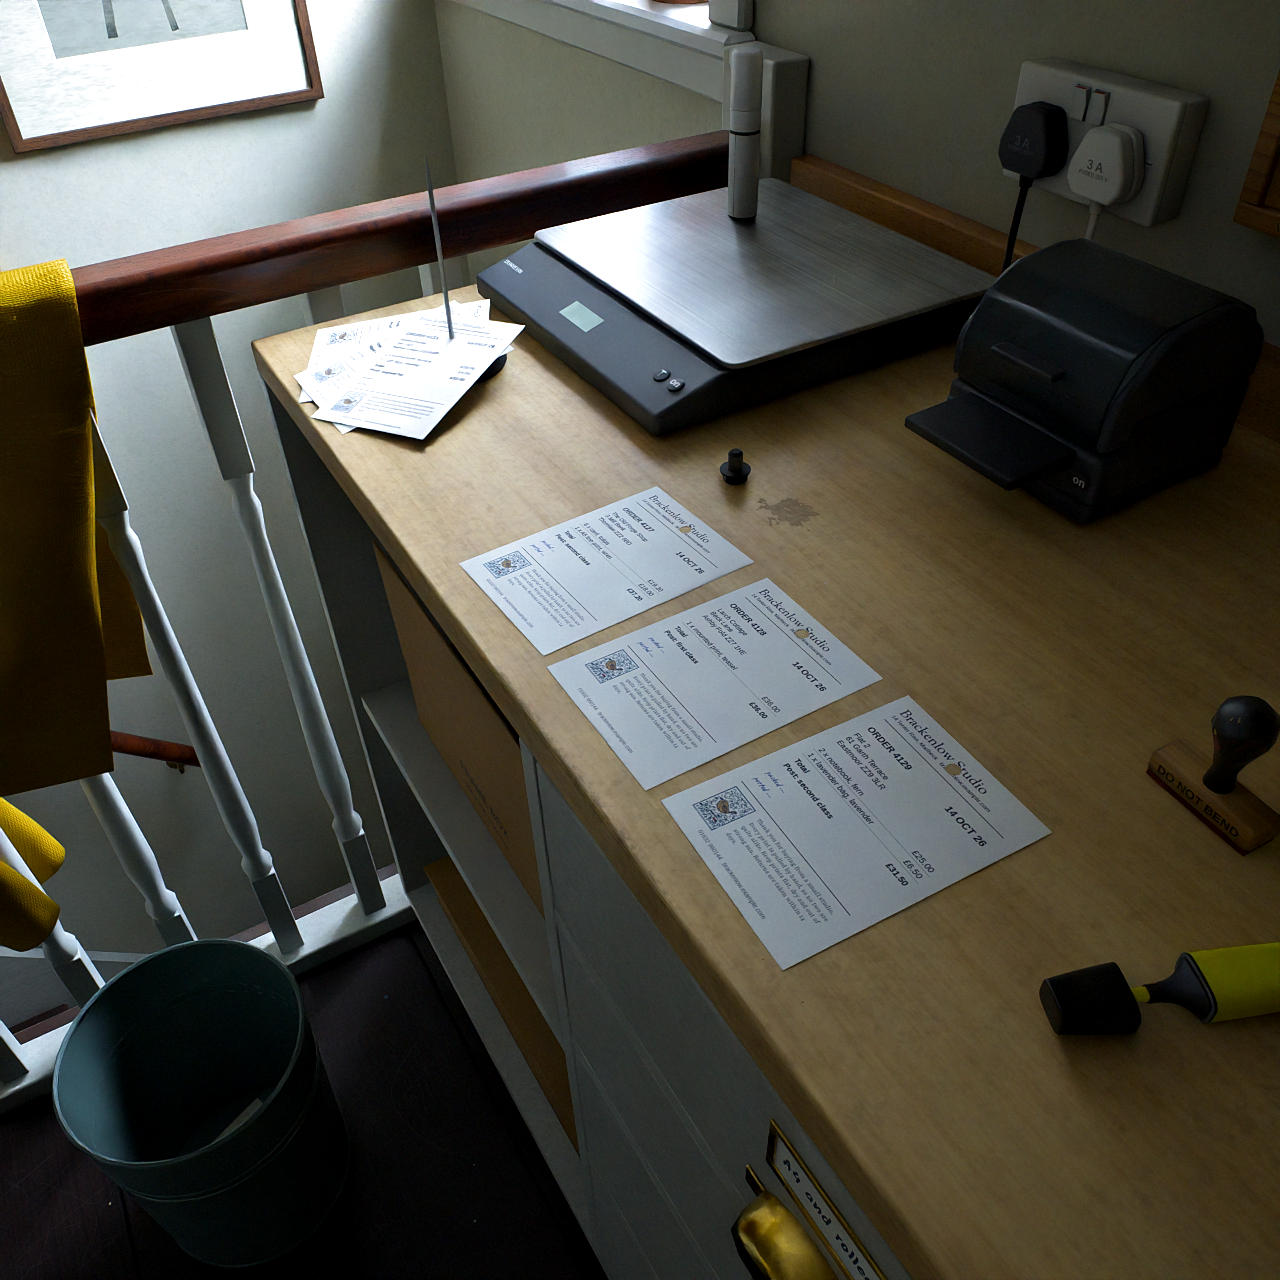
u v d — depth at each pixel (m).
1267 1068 0.404
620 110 1.396
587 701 0.566
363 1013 1.400
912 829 0.496
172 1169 0.971
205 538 2.103
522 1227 1.194
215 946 1.143
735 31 1.113
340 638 1.117
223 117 1.710
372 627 1.131
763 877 0.478
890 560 0.653
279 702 2.419
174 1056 1.212
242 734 2.415
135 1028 1.151
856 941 0.452
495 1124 1.284
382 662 1.164
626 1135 0.724
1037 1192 0.372
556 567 0.656
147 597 1.047
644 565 0.655
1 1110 1.295
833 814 0.504
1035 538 0.667
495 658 0.594
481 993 1.286
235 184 1.775
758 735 0.544
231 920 2.721
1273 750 0.527
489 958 1.224
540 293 0.902
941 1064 0.409
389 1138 1.274
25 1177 1.245
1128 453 0.645
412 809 1.317
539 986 0.898
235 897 2.683
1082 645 0.590
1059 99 0.793
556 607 0.626
